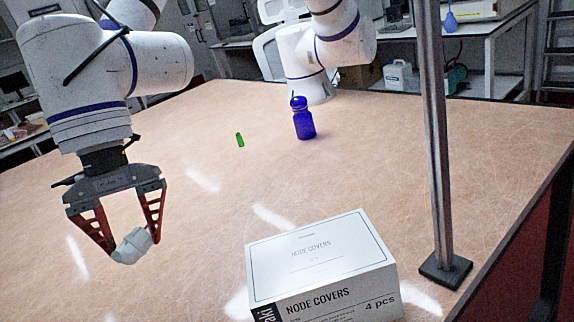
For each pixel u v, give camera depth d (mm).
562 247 1008
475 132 895
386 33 2585
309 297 462
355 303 481
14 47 4671
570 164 888
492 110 972
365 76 3109
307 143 1085
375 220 704
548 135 804
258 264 521
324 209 777
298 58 1281
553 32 2299
